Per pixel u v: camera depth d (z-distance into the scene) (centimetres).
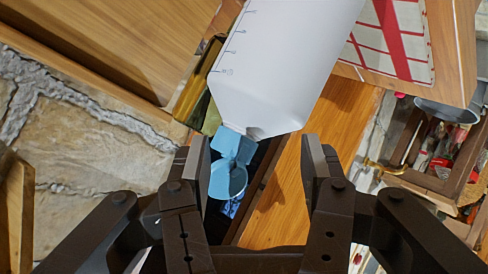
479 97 173.2
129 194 13.8
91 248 11.5
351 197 13.3
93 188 77.8
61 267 10.9
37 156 66.7
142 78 36.0
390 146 220.1
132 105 34.7
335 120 184.5
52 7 28.1
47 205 71.2
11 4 26.1
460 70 39.8
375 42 39.7
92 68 32.2
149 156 86.1
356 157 185.2
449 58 38.5
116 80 34.1
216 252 11.5
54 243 74.9
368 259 261.7
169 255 10.5
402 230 12.1
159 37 36.0
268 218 185.6
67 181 72.9
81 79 30.2
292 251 11.5
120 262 13.6
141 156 84.3
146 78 36.4
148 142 84.6
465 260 10.7
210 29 67.9
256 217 188.9
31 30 27.5
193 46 39.4
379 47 40.4
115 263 13.5
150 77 36.7
